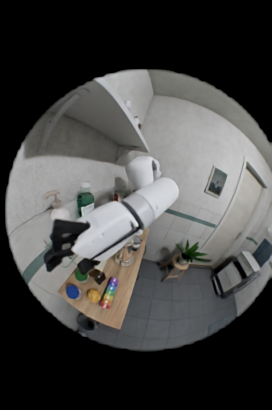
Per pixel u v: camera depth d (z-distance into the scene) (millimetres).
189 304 626
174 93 285
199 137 537
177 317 459
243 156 438
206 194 753
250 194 636
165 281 994
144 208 132
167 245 1110
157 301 691
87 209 266
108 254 129
